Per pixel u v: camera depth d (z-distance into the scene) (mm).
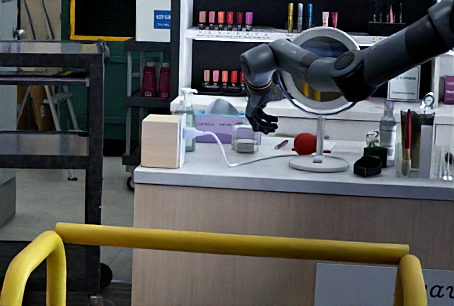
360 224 2618
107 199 6630
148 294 2784
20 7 8607
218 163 2837
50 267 1416
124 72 7869
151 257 2771
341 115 4130
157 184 2746
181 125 2762
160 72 6806
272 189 2663
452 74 4415
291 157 2920
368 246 1308
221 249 1354
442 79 4429
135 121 7871
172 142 2757
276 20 4592
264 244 1339
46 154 4337
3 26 5819
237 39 4432
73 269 4489
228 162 2850
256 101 2782
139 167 2782
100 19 7888
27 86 8112
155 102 6701
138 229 1387
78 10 8181
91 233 1397
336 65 2407
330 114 2762
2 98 5856
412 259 1240
